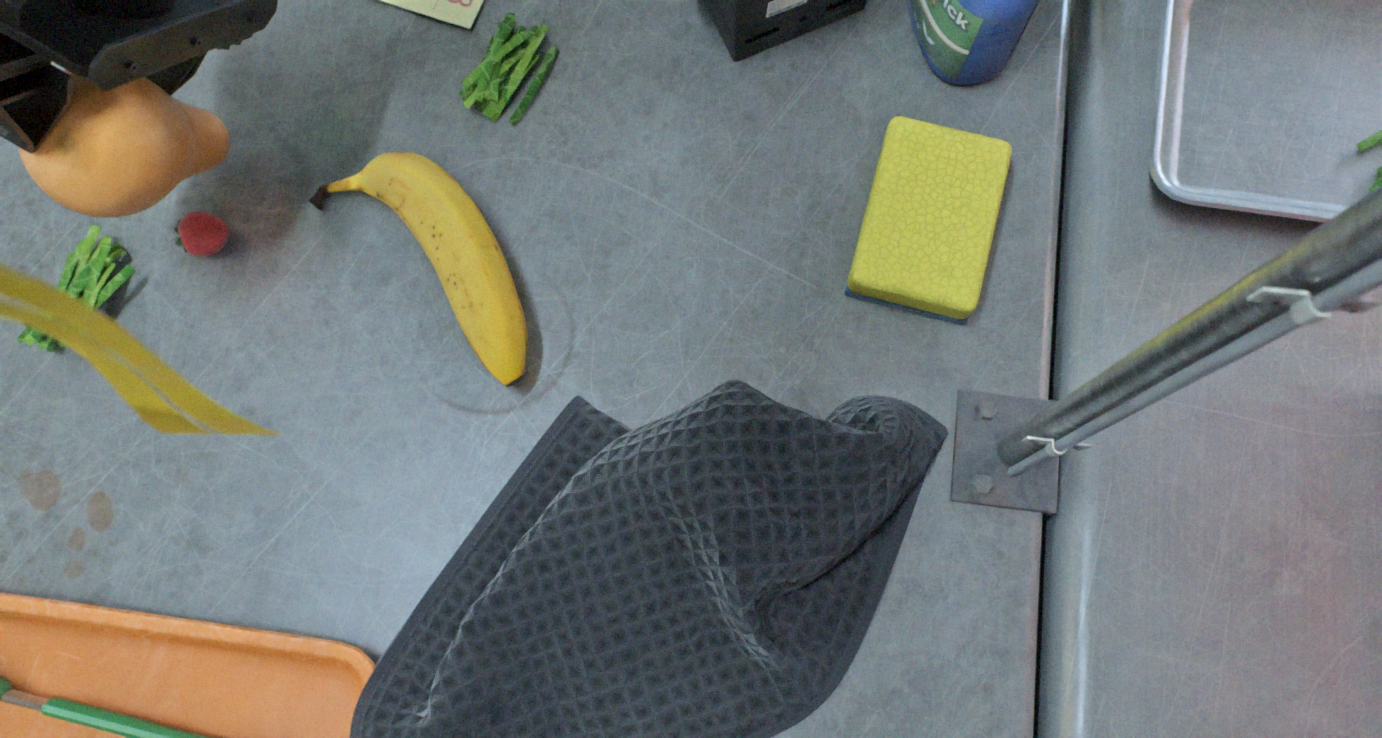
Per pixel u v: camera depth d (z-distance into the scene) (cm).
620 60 64.9
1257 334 32.3
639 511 55.2
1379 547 58.4
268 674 56.5
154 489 59.0
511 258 62.0
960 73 62.8
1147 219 62.6
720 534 53.8
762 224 62.6
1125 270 61.9
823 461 53.9
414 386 60.3
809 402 60.1
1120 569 58.1
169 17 49.5
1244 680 56.8
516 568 55.6
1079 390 46.5
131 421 59.8
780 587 54.8
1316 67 64.8
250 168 63.3
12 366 60.5
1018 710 56.4
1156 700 56.6
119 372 21.9
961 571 58.0
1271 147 63.6
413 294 61.5
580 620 55.2
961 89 64.5
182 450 59.5
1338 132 63.8
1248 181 63.1
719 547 53.9
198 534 58.4
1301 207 58.7
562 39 65.2
